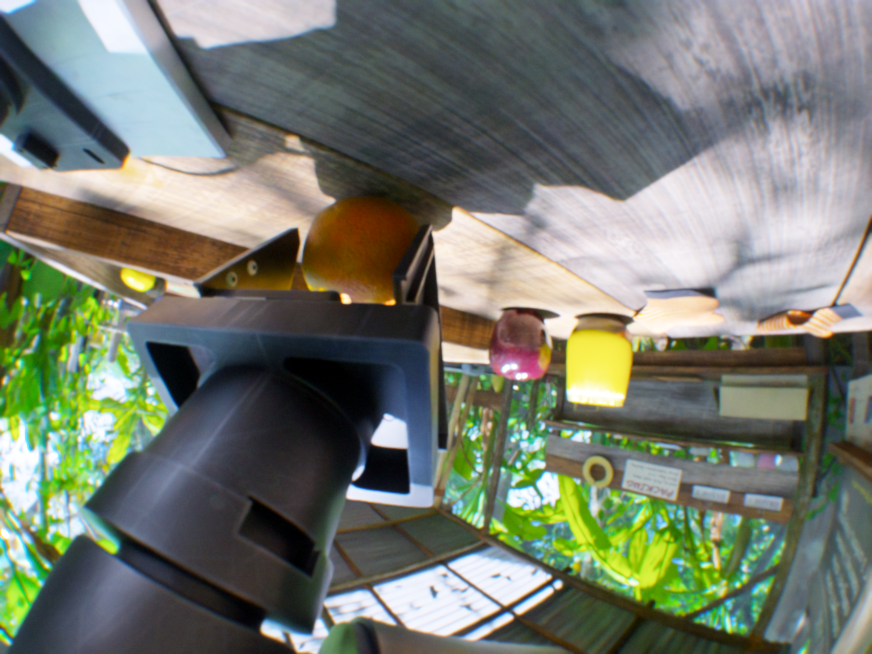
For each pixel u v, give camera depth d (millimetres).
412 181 164
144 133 110
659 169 115
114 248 234
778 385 874
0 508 674
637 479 1572
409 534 2595
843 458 405
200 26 71
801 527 828
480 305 422
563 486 3066
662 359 1254
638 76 76
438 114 113
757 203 112
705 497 1225
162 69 77
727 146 89
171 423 65
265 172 168
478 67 89
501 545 2271
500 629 1439
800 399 773
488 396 2841
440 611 1625
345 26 77
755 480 1064
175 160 155
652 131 97
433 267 162
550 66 83
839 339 1559
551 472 2064
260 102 111
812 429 943
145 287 540
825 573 359
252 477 58
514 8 66
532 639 1348
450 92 101
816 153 69
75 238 210
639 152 110
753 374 935
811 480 873
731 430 1272
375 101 110
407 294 113
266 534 59
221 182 181
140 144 118
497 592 1823
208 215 235
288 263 165
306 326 78
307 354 78
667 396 1614
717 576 1599
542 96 96
